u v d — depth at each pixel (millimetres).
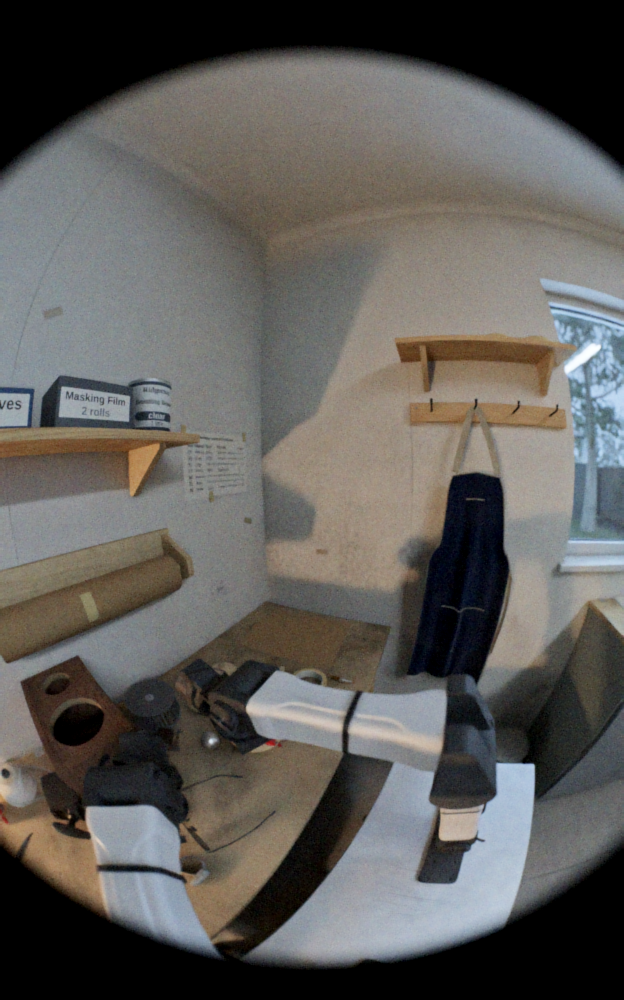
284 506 1047
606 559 546
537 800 312
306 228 770
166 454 641
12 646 182
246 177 426
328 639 824
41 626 245
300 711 187
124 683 474
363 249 729
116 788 80
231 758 361
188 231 496
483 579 720
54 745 139
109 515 493
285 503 1043
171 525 670
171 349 598
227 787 287
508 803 181
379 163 355
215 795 262
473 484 700
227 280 731
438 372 731
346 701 190
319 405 925
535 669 672
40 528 333
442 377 729
